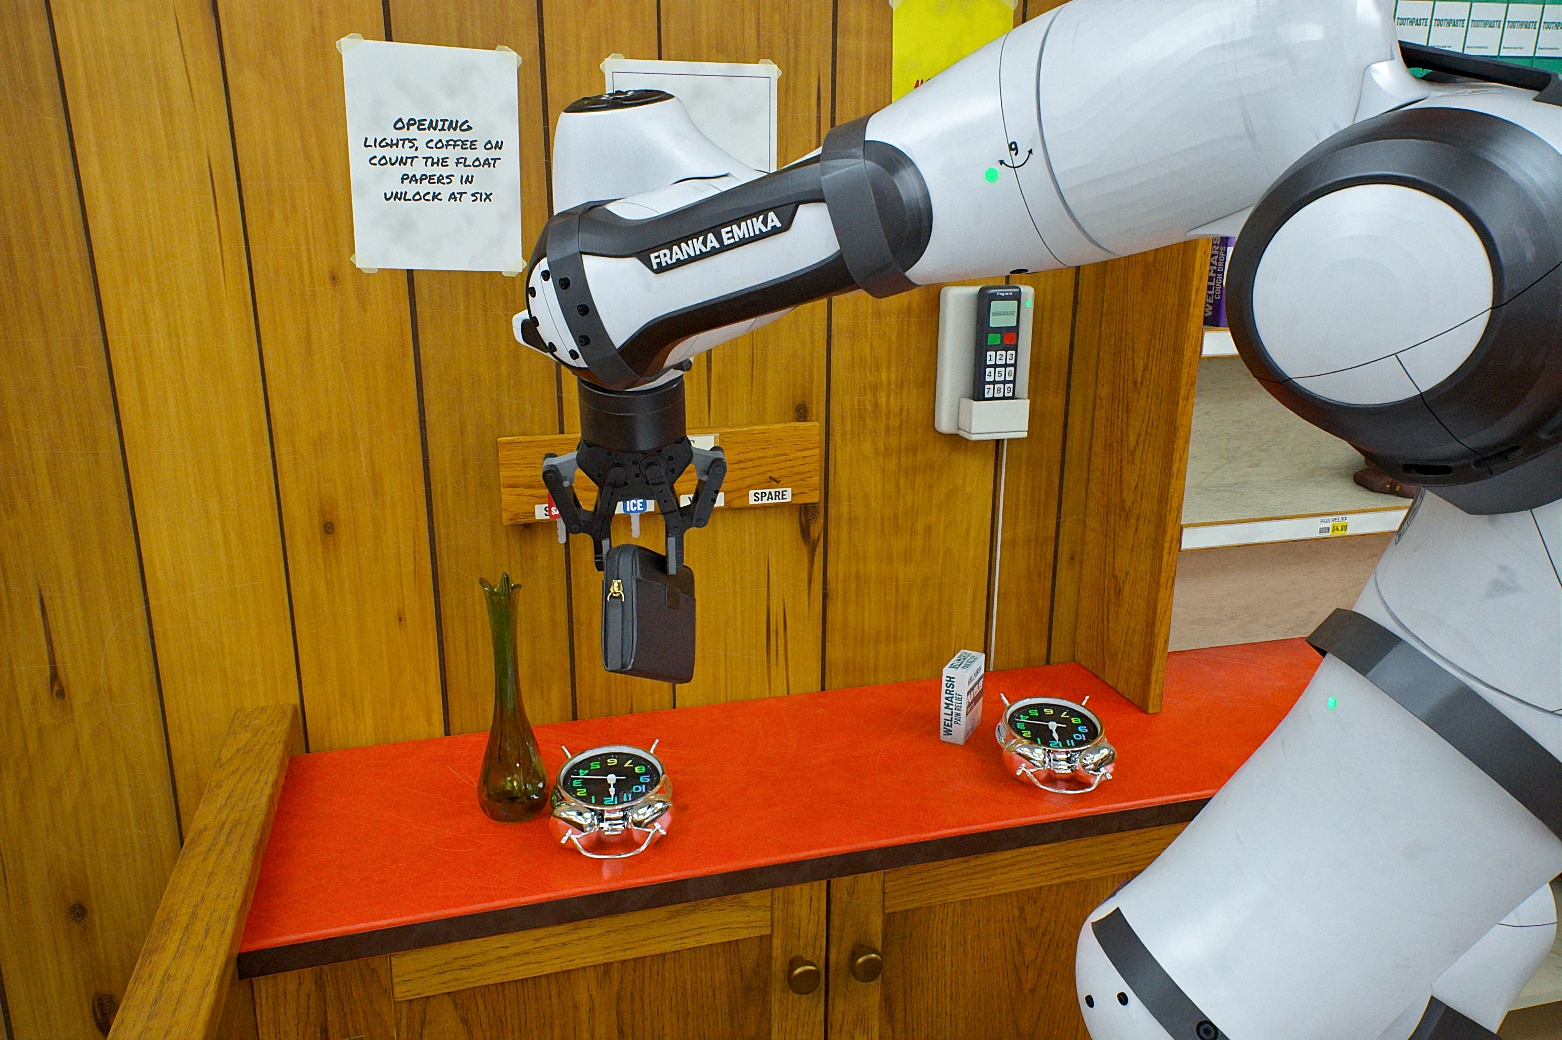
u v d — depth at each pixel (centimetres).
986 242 50.1
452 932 98.5
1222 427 146.2
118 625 116.9
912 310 131.5
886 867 109.3
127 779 121.2
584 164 68.2
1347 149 35.4
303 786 118.3
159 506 115.0
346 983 99.3
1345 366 36.1
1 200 104.8
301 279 113.1
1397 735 44.0
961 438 137.6
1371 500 140.6
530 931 102.9
